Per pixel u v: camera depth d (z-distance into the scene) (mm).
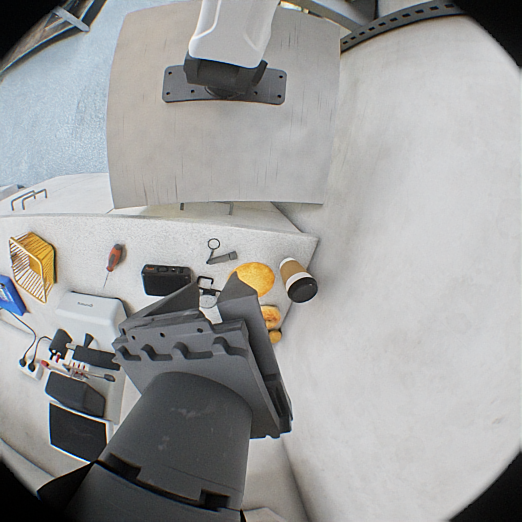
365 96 254
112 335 348
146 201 290
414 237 204
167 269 381
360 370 265
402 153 208
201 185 300
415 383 158
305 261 458
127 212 368
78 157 758
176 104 211
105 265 348
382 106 221
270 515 150
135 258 358
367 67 217
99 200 408
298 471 316
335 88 230
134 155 240
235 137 265
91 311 328
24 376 235
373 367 240
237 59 94
